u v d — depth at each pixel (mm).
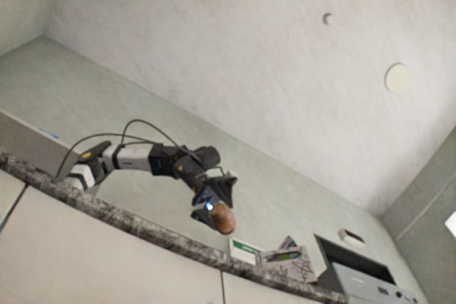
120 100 2261
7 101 1510
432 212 2849
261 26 2496
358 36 2549
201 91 2724
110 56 2541
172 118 2507
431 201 2902
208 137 2597
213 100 2766
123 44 2504
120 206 1435
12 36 1821
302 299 683
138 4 2366
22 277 380
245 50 2582
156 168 947
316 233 2296
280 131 2927
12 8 1595
